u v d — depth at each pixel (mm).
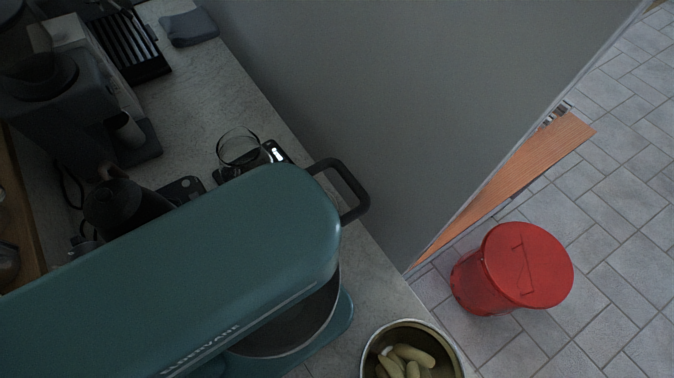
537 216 1714
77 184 714
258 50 860
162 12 999
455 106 368
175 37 899
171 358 255
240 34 922
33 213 562
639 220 1713
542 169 1011
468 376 554
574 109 2070
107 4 874
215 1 963
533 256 1179
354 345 574
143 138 736
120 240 290
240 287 271
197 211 302
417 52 375
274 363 528
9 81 533
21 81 534
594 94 2134
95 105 573
